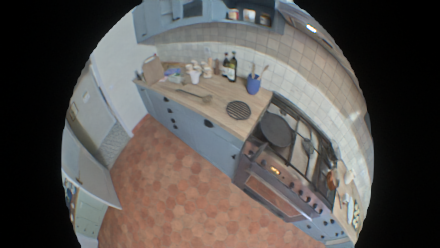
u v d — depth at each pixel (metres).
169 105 1.111
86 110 0.956
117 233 1.093
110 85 0.889
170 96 0.889
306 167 0.587
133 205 1.344
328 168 0.613
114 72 0.823
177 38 0.933
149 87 1.019
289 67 0.607
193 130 1.176
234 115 0.743
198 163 1.628
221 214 1.352
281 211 1.035
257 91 0.816
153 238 1.177
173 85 0.960
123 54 0.757
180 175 1.557
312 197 0.573
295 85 0.685
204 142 1.212
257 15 0.371
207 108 0.791
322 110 0.608
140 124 1.937
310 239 1.065
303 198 0.658
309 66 0.456
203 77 0.994
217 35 0.735
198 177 1.547
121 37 0.457
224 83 0.936
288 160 0.609
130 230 1.171
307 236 1.102
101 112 1.524
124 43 0.611
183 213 1.351
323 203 0.501
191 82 0.960
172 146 1.747
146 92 1.297
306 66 0.479
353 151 0.427
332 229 0.541
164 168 1.598
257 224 1.282
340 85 0.291
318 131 0.726
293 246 1.082
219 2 0.282
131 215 1.275
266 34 0.499
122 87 1.149
